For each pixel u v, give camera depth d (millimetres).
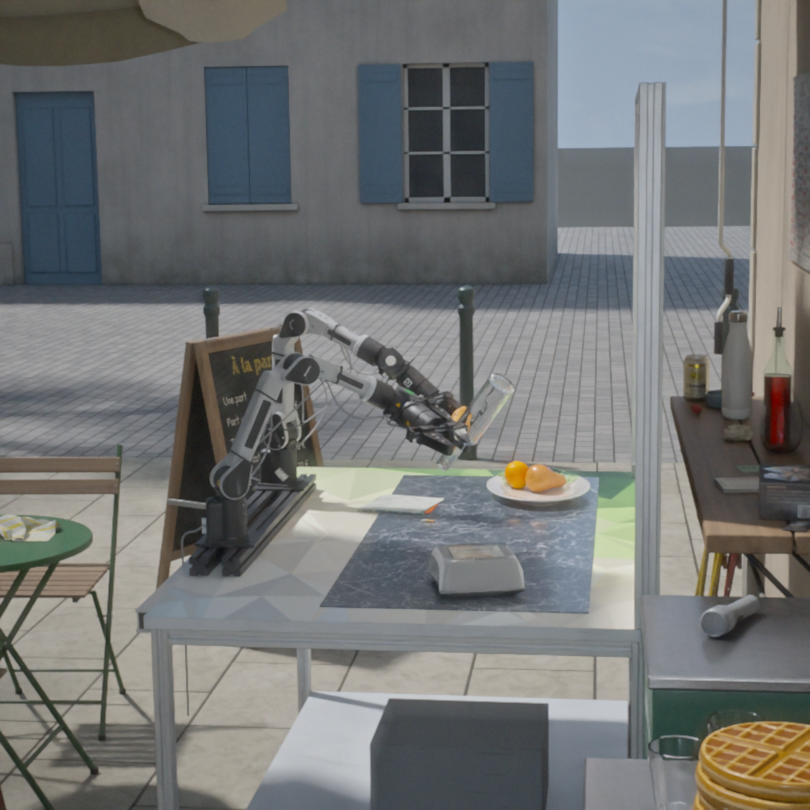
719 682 2379
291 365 3508
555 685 5328
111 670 5209
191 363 5704
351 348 3947
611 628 3022
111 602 5005
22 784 4566
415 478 4342
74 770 4662
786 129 4344
